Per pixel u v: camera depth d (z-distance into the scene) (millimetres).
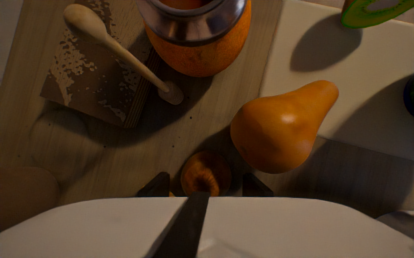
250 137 96
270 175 151
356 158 147
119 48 66
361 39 149
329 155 148
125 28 138
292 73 152
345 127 148
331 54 150
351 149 148
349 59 149
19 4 180
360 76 148
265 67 153
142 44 137
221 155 154
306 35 152
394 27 148
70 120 162
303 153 90
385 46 148
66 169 161
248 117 98
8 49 180
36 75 165
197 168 125
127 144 159
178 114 157
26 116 165
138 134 158
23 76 166
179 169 155
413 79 134
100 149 160
